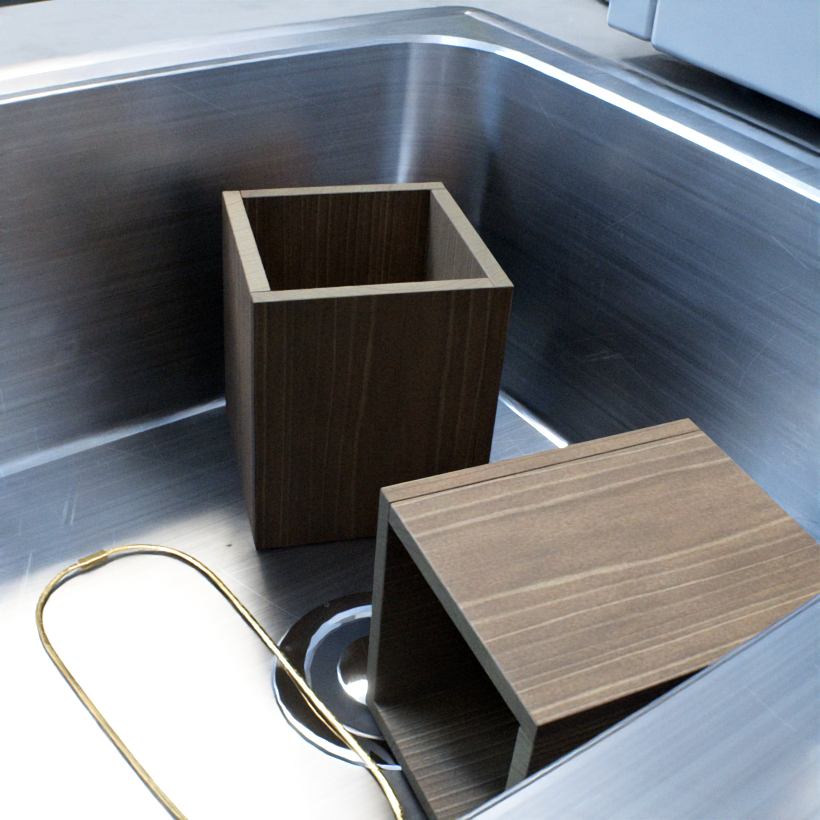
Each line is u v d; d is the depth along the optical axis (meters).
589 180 0.502
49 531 0.471
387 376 0.439
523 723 0.281
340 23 0.536
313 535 0.476
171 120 0.478
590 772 0.181
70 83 0.444
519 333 0.568
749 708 0.195
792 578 0.326
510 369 0.580
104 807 0.360
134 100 0.463
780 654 0.207
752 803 0.177
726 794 0.179
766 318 0.440
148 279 0.508
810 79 0.444
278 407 0.433
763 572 0.327
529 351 0.565
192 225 0.509
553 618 0.306
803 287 0.422
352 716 0.403
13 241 0.458
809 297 0.421
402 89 0.544
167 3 0.564
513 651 0.294
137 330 0.517
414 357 0.437
